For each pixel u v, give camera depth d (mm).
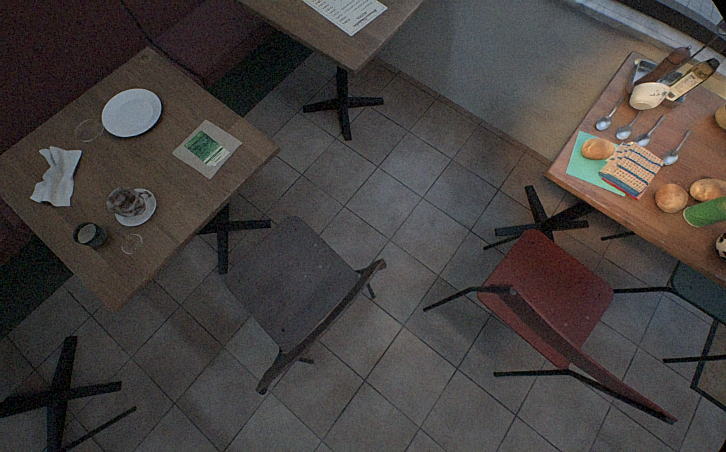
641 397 680
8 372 1435
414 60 1859
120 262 836
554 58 1350
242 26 1512
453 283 1556
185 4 1505
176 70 1049
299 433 1350
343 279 1112
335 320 737
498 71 1563
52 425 1322
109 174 922
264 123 1870
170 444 1339
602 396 1391
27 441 1346
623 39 1152
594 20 1164
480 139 1826
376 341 1470
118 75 1043
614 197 889
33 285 1435
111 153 946
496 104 1724
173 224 870
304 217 1674
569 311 1071
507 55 1471
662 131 959
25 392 1408
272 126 1863
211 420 1367
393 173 1756
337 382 1414
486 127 1853
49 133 969
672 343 1460
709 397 1383
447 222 1660
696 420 1357
